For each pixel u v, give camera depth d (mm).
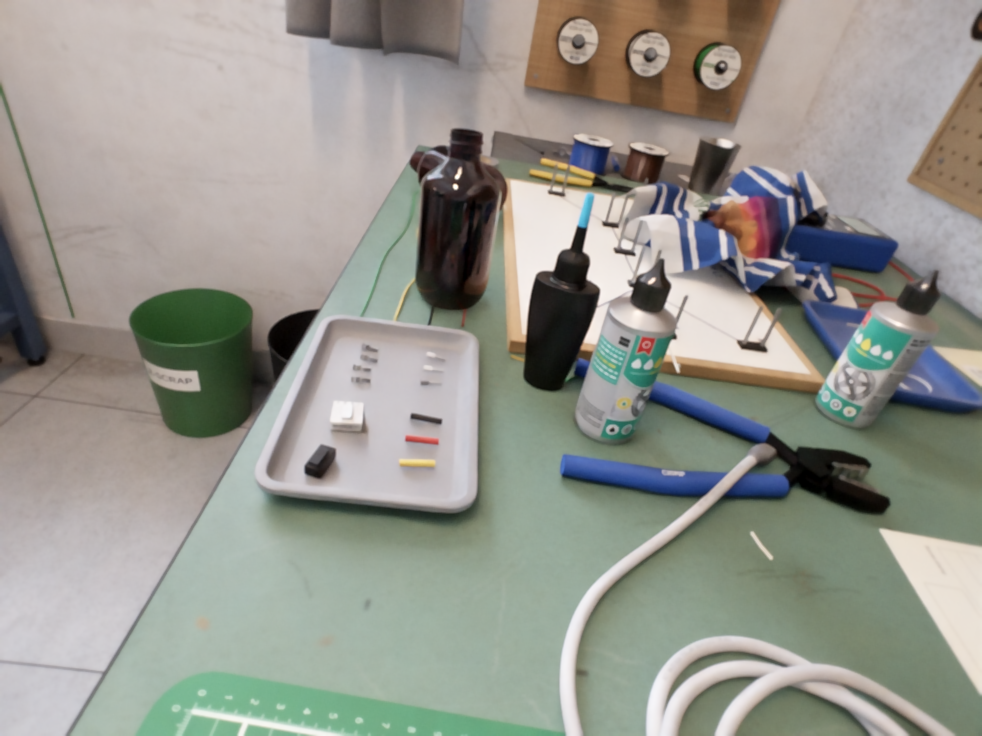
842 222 741
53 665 902
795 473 360
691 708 239
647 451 373
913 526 353
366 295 483
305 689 219
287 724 209
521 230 628
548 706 231
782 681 244
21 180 1274
